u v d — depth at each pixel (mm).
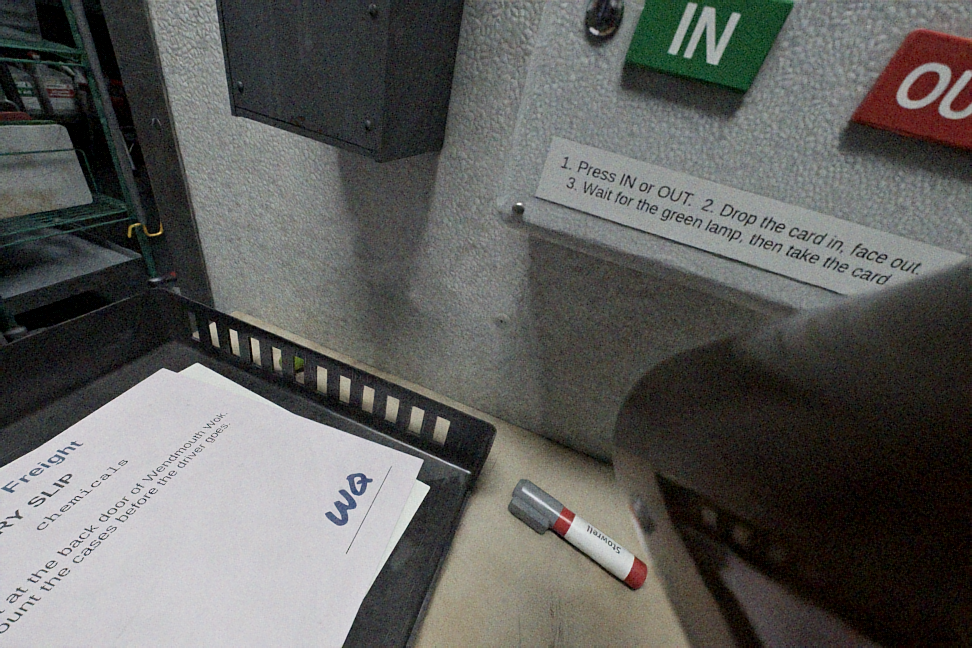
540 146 162
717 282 167
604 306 299
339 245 351
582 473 361
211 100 318
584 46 141
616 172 158
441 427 368
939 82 115
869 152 131
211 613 215
